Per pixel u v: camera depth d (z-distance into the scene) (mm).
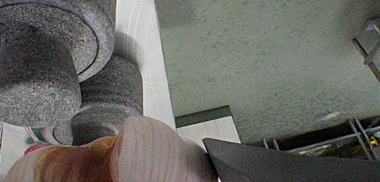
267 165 54
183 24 1691
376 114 3740
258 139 3480
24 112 218
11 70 198
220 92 2402
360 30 2130
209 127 2511
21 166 75
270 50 2085
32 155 78
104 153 94
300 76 2483
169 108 536
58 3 216
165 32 1711
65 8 221
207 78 2195
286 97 2745
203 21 1707
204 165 83
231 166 60
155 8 343
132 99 369
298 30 1970
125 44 379
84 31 244
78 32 242
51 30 231
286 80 2485
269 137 3510
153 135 73
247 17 1761
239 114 2814
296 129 3499
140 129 74
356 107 3370
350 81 2779
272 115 3007
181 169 74
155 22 360
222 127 2506
